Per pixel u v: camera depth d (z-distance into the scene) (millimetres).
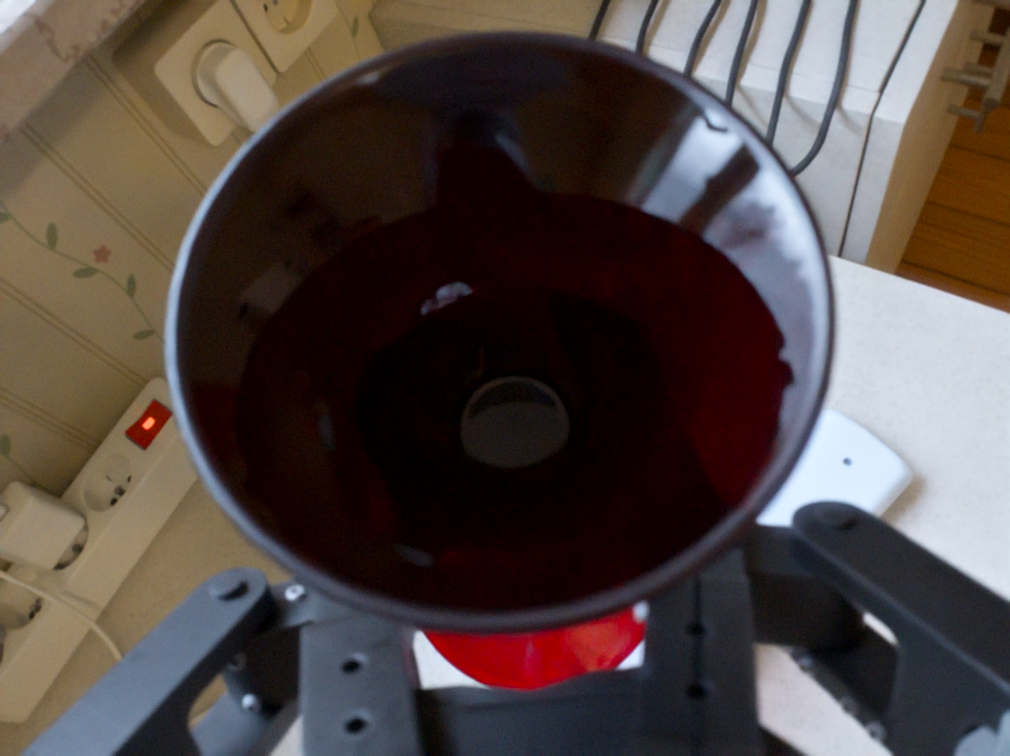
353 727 72
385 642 82
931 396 373
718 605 80
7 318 407
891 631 83
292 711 108
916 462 359
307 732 71
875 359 391
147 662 91
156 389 472
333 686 77
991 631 74
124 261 459
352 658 80
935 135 693
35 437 451
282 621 104
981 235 1190
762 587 100
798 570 97
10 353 417
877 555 90
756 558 101
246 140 502
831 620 98
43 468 464
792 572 97
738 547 96
